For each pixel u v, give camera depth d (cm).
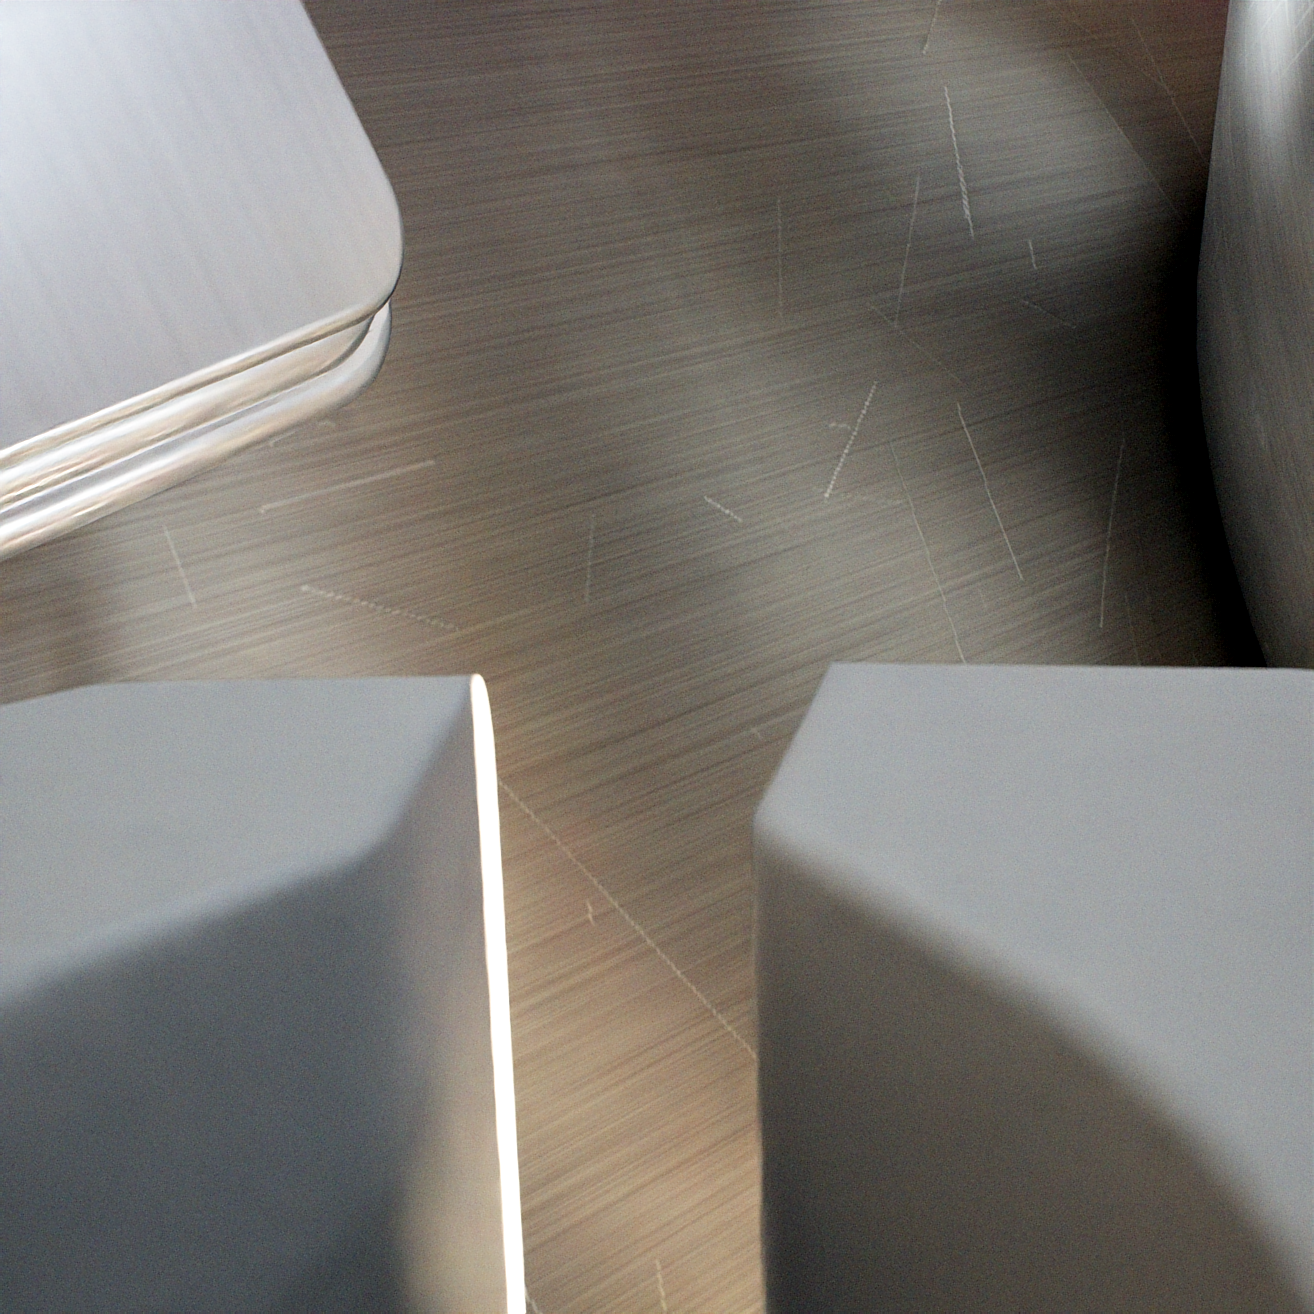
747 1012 25.8
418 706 8.2
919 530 29.6
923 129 31.8
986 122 32.7
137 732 7.9
